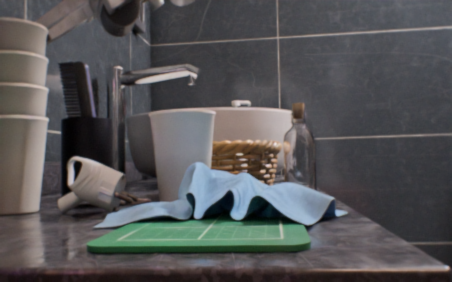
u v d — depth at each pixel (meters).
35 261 0.239
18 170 0.477
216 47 1.597
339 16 1.551
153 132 0.488
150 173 0.960
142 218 0.352
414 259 0.218
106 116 1.176
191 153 0.471
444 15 1.510
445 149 1.495
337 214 0.381
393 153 1.514
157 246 0.252
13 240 0.311
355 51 1.540
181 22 1.615
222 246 0.248
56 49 0.908
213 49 1.598
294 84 1.561
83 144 0.644
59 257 0.248
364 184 1.522
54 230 0.354
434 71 1.508
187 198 0.355
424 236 1.494
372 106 1.527
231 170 0.571
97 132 0.652
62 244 0.289
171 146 0.470
